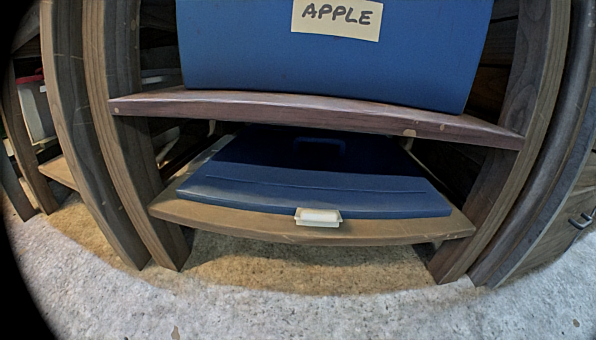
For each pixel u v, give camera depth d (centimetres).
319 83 21.1
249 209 25.3
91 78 12.7
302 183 31.2
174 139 49.5
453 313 24.5
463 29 17.9
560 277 23.8
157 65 57.8
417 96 21.9
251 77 20.4
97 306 13.3
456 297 27.6
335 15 17.6
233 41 18.4
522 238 22.7
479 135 17.0
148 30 47.5
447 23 17.7
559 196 17.3
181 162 42.0
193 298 23.4
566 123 16.1
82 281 14.9
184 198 24.5
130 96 15.8
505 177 20.9
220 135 63.4
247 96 17.5
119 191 19.1
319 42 19.0
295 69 20.3
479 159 27.8
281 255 37.0
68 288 11.9
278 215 25.5
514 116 19.8
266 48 19.0
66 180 20.0
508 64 27.8
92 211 17.2
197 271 28.6
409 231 24.6
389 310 26.7
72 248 18.7
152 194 22.6
